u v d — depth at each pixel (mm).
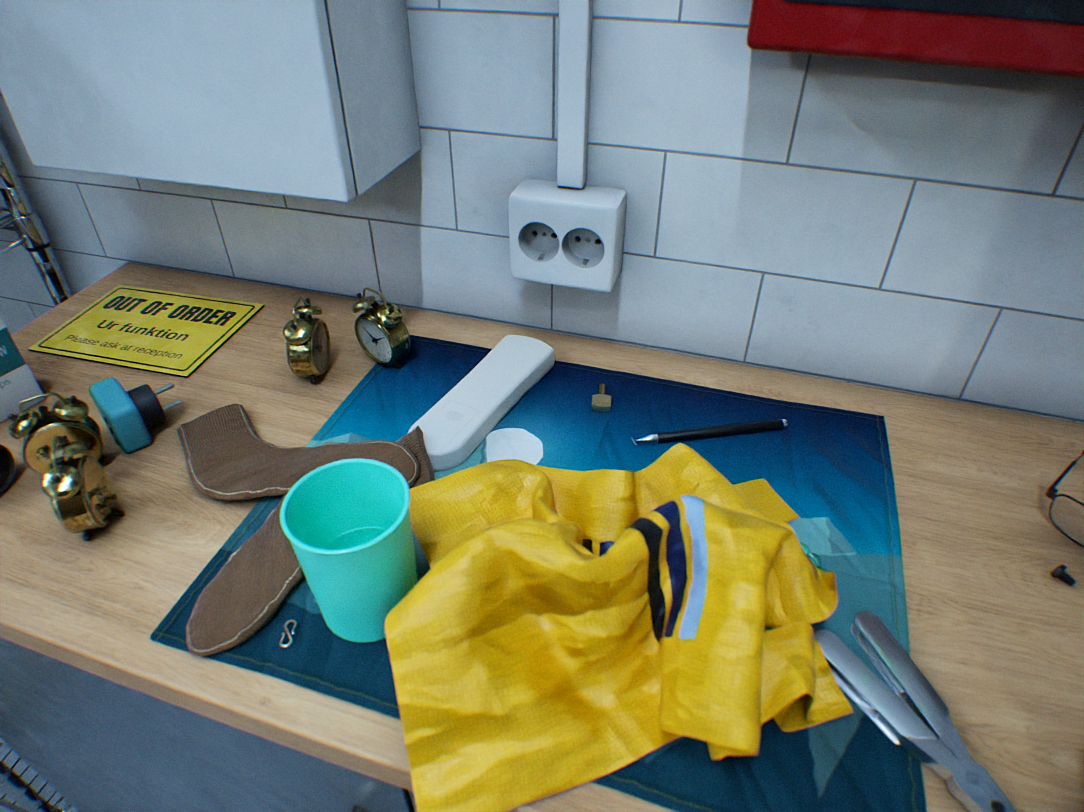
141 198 798
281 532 503
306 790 521
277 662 433
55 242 891
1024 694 412
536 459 578
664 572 413
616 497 476
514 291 719
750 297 643
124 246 855
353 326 742
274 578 473
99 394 577
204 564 495
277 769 512
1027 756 383
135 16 505
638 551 383
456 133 633
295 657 436
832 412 624
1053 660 429
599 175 616
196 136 554
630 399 640
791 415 621
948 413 623
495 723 372
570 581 379
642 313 688
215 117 538
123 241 851
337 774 475
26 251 920
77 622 456
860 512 529
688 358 692
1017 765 379
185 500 544
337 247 754
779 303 637
